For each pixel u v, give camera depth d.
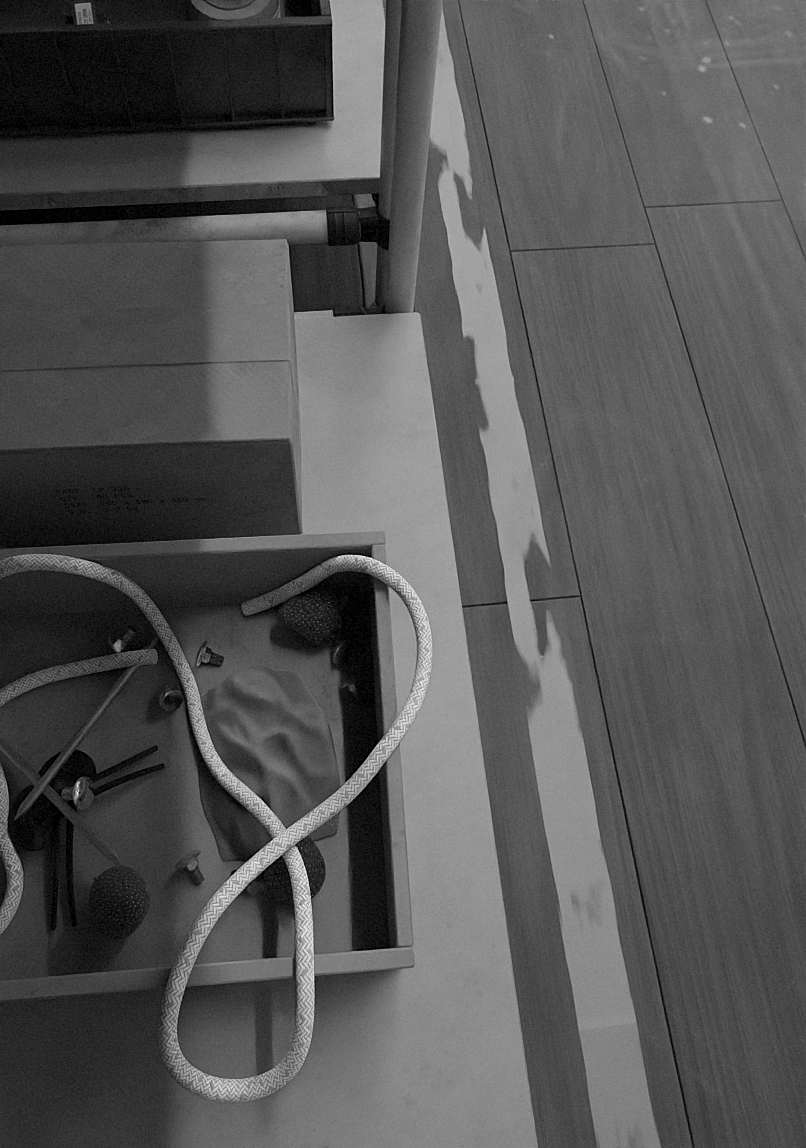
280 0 0.841
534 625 0.759
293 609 0.574
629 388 0.873
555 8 1.127
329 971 0.441
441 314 0.902
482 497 0.811
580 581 0.779
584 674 0.742
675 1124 0.605
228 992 0.519
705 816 0.695
